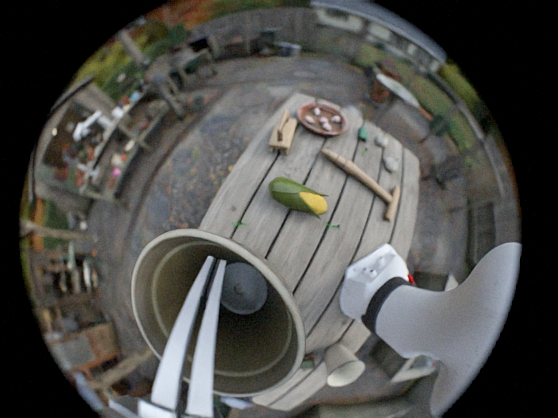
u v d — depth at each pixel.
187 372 0.123
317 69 1.428
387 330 0.133
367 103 1.266
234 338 0.231
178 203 1.271
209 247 0.187
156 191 1.317
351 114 0.362
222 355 0.184
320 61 1.482
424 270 0.977
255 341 0.214
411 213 0.310
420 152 1.118
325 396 0.886
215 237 0.126
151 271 0.158
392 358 0.637
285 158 0.356
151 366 1.073
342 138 0.352
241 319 0.292
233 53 1.551
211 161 1.292
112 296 1.253
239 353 0.192
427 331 0.061
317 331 0.302
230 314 0.302
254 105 1.347
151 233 1.268
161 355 0.120
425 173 1.083
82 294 0.989
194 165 1.305
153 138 1.473
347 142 0.350
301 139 0.360
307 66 1.456
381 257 0.266
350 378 0.188
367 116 1.229
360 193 0.331
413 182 0.318
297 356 0.109
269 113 1.316
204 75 1.651
